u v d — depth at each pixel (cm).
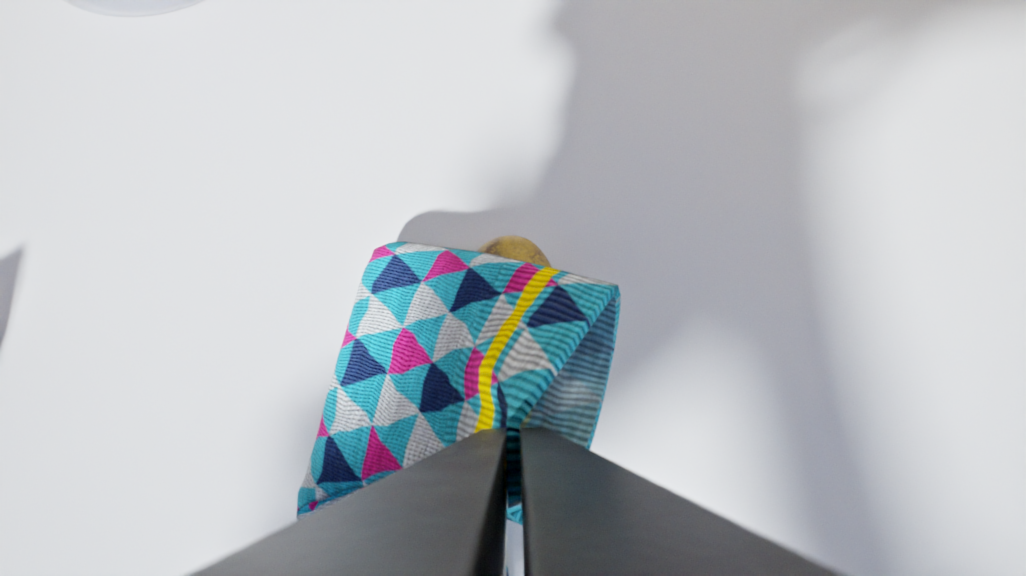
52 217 19.6
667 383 17.0
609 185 18.9
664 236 18.3
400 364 14.4
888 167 18.6
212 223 19.3
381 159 19.6
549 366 10.5
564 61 20.3
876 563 15.4
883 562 15.4
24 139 20.6
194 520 16.6
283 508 16.5
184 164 20.0
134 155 20.2
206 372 17.8
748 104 19.5
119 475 17.1
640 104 19.7
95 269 19.0
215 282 18.6
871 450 16.2
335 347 17.8
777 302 17.5
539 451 6.7
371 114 20.1
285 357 17.8
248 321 18.2
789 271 17.8
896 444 16.2
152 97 20.8
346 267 18.6
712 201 18.6
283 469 16.9
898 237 17.9
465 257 15.0
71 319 18.5
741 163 18.9
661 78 19.9
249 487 16.8
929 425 16.3
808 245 18.0
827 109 19.3
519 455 9.8
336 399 14.9
